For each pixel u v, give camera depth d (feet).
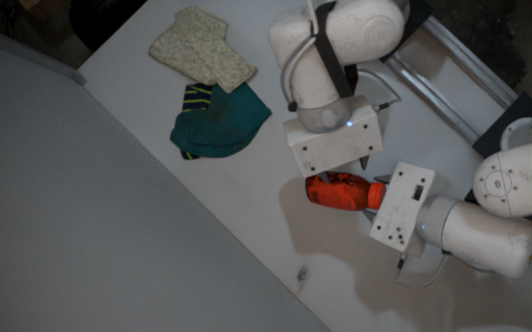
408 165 1.879
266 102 2.985
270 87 2.991
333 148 1.735
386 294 2.907
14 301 0.995
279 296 2.625
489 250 1.518
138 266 1.570
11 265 1.080
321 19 1.331
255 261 2.838
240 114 2.917
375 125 1.710
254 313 2.083
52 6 4.796
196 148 2.912
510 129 2.836
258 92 2.990
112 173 2.111
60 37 5.567
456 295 2.906
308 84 1.479
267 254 2.925
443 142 2.967
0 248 1.099
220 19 2.978
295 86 1.504
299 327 2.442
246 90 2.973
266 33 3.014
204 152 2.935
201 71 2.910
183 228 2.270
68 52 5.556
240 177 2.955
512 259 1.461
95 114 2.693
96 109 2.801
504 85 2.888
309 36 1.333
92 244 1.447
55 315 1.058
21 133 1.702
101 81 2.997
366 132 1.723
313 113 1.577
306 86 1.486
